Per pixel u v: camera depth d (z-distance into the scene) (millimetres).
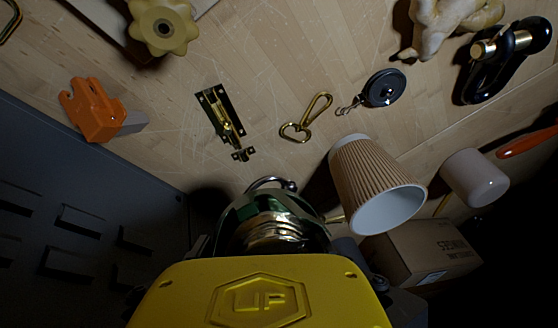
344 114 356
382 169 332
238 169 382
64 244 211
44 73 240
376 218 390
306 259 143
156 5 172
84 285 207
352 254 577
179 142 326
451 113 430
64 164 248
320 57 304
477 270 760
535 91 453
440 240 619
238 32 262
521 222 772
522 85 433
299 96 330
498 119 476
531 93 453
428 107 406
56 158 245
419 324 135
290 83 315
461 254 606
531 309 673
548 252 713
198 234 355
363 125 393
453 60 360
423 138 452
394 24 302
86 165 268
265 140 361
